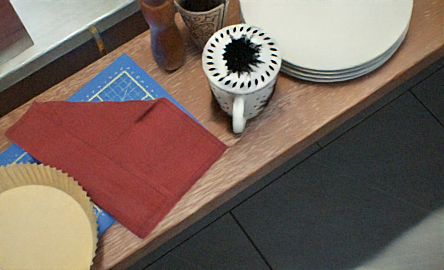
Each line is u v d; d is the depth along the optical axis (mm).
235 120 741
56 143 840
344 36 839
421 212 1646
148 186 808
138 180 812
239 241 1648
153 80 874
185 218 796
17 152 843
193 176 813
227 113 816
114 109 847
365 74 859
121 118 844
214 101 857
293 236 1643
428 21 886
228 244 1647
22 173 800
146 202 800
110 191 807
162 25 781
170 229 794
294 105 847
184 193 805
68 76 890
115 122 844
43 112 860
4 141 854
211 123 844
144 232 773
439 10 892
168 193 805
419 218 1640
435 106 1766
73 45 852
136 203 799
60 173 783
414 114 1760
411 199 1661
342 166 1712
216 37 764
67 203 807
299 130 831
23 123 859
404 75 869
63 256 780
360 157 1719
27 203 812
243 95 748
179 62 861
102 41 878
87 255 778
